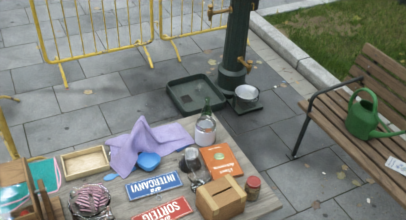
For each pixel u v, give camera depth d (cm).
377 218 264.3
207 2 491.9
